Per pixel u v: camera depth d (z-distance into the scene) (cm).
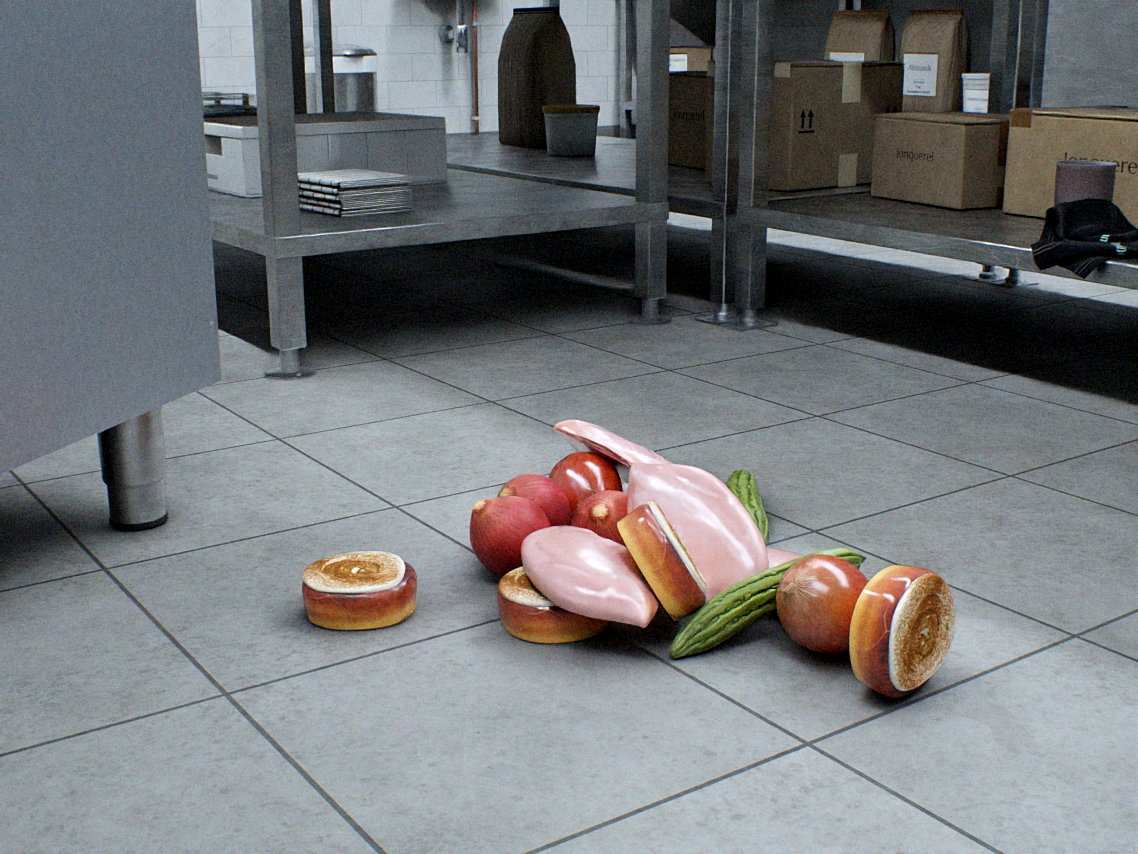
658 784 88.9
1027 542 130.8
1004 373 195.8
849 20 485.5
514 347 212.5
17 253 108.7
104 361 120.5
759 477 150.3
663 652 108.0
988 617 114.0
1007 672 104.1
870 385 189.2
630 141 351.9
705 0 578.8
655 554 106.0
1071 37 379.5
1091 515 138.0
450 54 516.1
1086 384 189.6
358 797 87.4
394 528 135.1
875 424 170.4
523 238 324.7
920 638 98.7
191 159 130.2
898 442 162.9
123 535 133.2
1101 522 136.0
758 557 113.8
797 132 237.3
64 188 113.4
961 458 156.7
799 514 138.7
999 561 126.1
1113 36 368.7
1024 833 83.0
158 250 126.6
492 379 193.0
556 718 97.6
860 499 143.1
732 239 227.6
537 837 83.0
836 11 491.4
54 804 86.3
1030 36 251.2
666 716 97.8
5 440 109.3
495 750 93.2
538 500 125.5
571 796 87.5
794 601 103.3
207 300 134.9
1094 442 162.7
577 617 109.1
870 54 476.7
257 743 94.1
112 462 132.1
